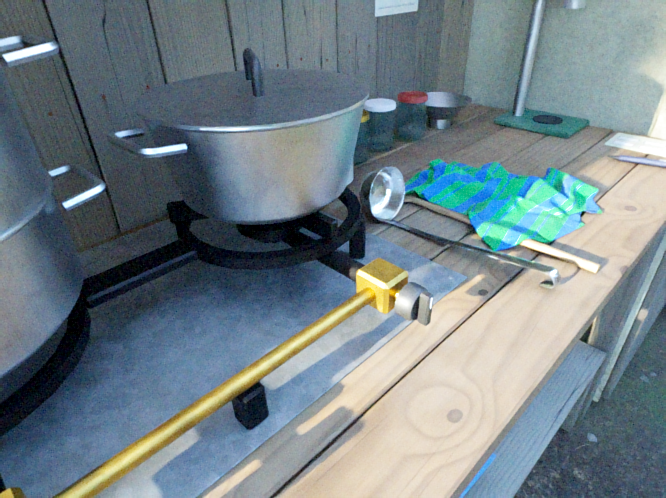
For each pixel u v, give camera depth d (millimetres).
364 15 923
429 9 1060
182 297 556
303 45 843
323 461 369
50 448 385
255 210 468
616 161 880
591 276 570
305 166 448
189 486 353
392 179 715
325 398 423
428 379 438
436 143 998
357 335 490
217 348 479
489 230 652
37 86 575
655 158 887
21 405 332
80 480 300
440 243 647
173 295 560
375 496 344
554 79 1134
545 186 720
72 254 376
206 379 444
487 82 1260
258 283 575
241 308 534
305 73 572
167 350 479
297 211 482
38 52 318
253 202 460
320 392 426
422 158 925
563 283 559
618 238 643
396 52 1034
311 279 579
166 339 494
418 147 980
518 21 1139
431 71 1155
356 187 816
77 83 605
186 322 516
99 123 643
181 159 444
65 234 370
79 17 579
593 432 1343
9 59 307
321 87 498
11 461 376
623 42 1002
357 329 498
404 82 1095
